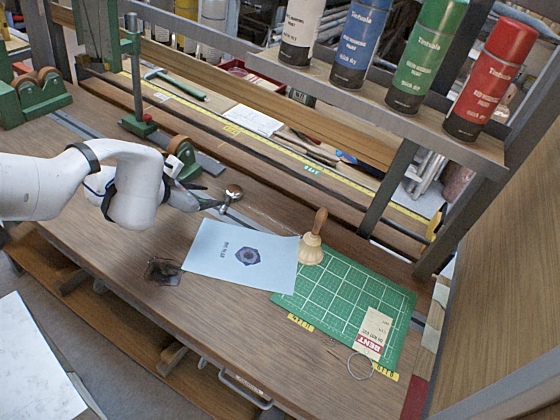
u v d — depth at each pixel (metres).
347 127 0.794
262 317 0.699
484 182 0.639
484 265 0.806
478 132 0.555
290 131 1.352
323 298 0.758
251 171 1.091
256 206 0.928
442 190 2.671
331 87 0.587
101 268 0.699
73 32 3.522
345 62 0.587
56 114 1.040
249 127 1.304
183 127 1.188
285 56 0.635
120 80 1.340
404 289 0.821
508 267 0.673
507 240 0.745
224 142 1.172
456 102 0.550
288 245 0.841
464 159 0.542
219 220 0.865
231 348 0.640
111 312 1.265
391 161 0.787
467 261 0.941
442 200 2.622
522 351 0.479
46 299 1.449
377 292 0.799
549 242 0.561
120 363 1.336
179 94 1.390
